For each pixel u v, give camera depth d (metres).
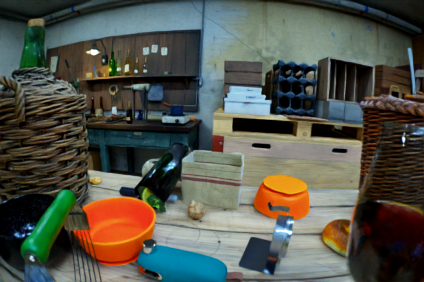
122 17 2.028
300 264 0.248
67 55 2.167
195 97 2.095
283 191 0.372
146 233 0.246
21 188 0.256
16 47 1.854
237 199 0.405
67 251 0.244
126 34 2.032
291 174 1.327
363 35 1.726
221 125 1.319
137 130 1.663
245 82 1.565
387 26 1.631
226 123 1.312
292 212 0.361
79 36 2.134
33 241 0.096
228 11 1.891
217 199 0.412
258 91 1.328
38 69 0.285
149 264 0.211
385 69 1.467
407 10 1.249
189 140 1.674
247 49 1.959
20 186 0.255
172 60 2.040
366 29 1.702
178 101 2.126
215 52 2.005
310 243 0.291
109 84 2.180
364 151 0.341
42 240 0.103
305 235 0.314
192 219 0.368
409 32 1.511
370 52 1.755
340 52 1.821
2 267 0.175
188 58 2.016
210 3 1.893
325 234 0.287
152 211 0.295
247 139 1.315
